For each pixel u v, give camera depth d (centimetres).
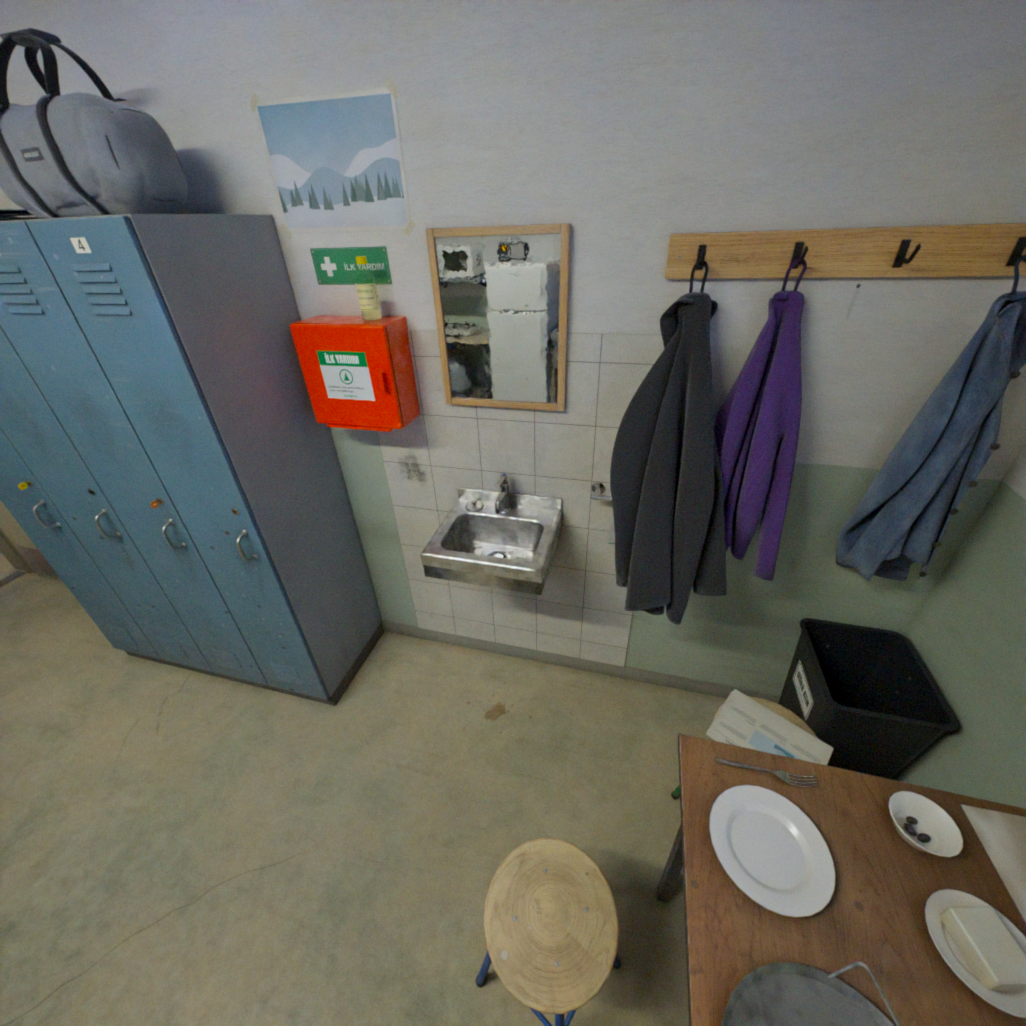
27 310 117.3
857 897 78.7
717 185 104.6
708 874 82.1
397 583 209.4
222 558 154.4
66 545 177.0
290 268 141.9
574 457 150.8
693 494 117.7
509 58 102.2
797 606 159.8
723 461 120.9
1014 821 87.4
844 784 94.2
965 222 97.2
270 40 111.9
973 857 82.9
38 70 112.1
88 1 117.5
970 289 102.8
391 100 111.9
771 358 114.5
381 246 131.1
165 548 160.2
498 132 109.9
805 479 135.3
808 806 90.9
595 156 107.5
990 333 97.9
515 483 162.4
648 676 198.4
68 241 103.5
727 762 98.4
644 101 100.2
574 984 90.4
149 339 112.4
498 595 195.6
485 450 158.3
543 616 195.3
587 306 125.5
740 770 97.2
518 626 202.9
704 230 109.7
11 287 114.9
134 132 106.7
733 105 96.9
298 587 163.8
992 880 80.0
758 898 77.5
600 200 111.9
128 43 120.3
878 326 110.9
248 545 146.7
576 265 120.8
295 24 108.9
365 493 184.5
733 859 82.6
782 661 174.8
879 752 135.3
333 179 124.9
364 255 133.7
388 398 140.5
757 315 116.2
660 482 120.6
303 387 154.8
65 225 101.5
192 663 204.0
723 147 100.8
